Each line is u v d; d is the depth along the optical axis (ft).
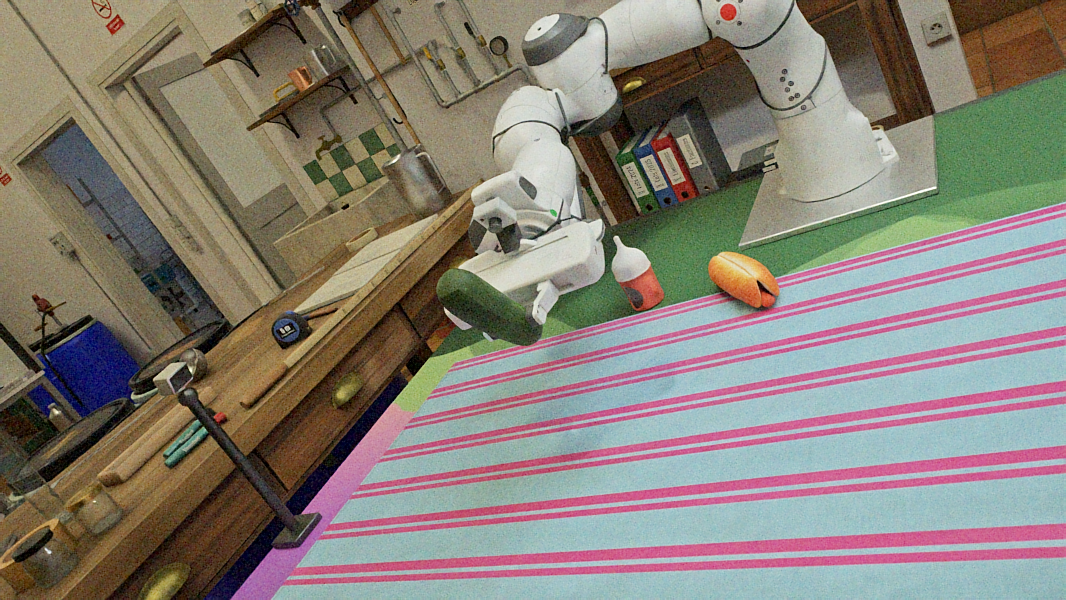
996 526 1.846
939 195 3.383
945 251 2.972
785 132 3.848
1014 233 2.843
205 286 17.583
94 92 15.492
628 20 3.957
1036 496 1.861
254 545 6.922
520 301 2.806
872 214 3.550
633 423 3.051
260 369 5.241
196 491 4.049
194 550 4.060
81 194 31.835
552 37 3.929
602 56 4.091
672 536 2.383
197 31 13.550
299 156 14.213
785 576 2.034
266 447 4.545
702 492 2.488
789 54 3.584
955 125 3.923
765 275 3.235
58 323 19.350
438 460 3.641
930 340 2.561
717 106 10.550
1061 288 2.454
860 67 9.560
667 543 2.368
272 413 4.525
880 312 2.844
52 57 15.400
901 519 2.002
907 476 2.115
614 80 9.457
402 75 12.336
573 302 4.514
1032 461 1.952
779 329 3.098
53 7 14.671
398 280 5.634
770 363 2.923
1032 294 2.500
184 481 4.010
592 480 2.859
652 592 2.226
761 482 2.388
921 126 4.036
